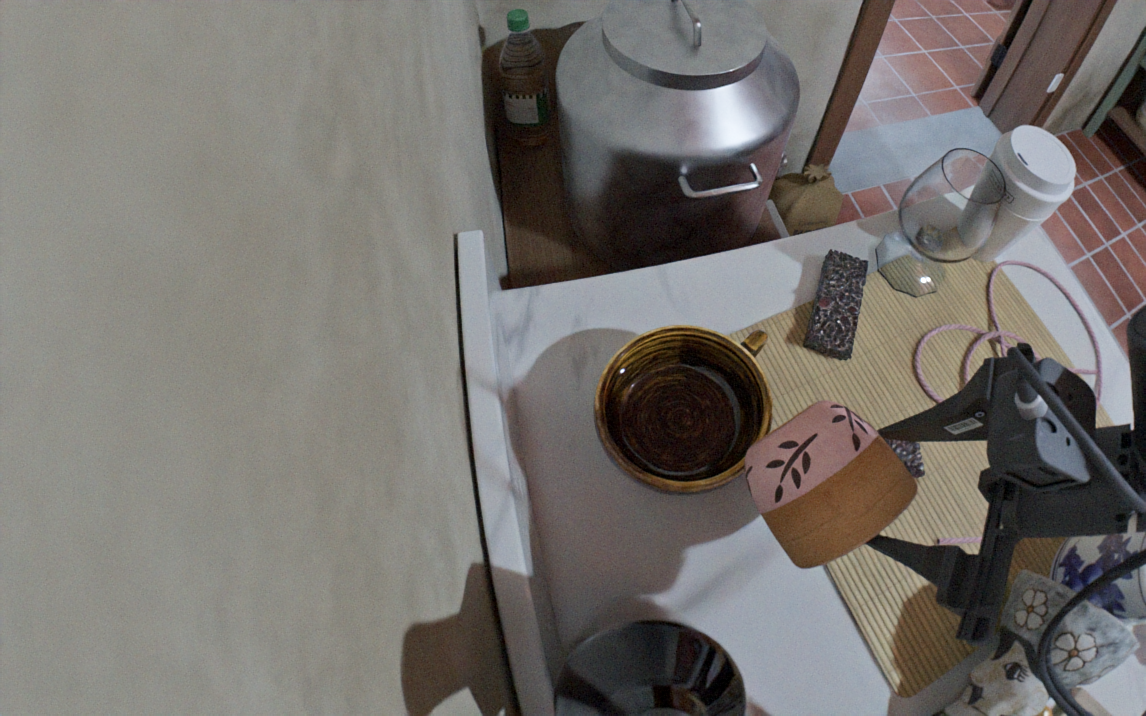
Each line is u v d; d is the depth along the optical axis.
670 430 0.369
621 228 0.741
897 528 0.307
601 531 0.315
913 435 0.268
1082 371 0.386
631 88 0.648
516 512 0.252
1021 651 0.179
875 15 1.175
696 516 0.326
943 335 0.434
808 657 0.239
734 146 0.632
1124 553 0.197
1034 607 0.198
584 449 0.362
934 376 0.404
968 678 0.204
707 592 0.281
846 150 1.847
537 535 0.304
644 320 0.450
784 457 0.258
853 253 0.508
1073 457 0.140
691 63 0.633
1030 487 0.150
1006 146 0.439
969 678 0.204
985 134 1.938
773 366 0.417
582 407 0.388
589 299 0.463
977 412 0.238
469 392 0.302
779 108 0.673
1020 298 0.458
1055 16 1.616
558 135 1.046
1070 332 0.427
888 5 1.164
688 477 0.339
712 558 0.301
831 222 1.400
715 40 0.670
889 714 0.195
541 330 0.437
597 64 0.684
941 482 0.331
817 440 0.258
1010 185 0.421
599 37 0.715
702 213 0.697
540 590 0.244
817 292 0.467
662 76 0.626
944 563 0.168
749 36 0.681
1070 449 0.142
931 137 1.913
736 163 0.643
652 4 0.723
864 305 0.461
